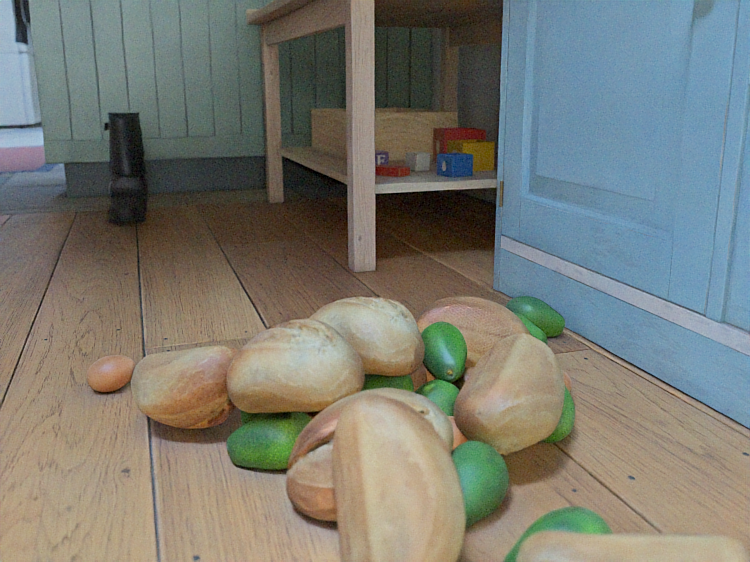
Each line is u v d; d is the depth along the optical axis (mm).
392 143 1865
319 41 2528
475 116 2386
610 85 960
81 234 1842
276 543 594
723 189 786
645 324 930
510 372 667
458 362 815
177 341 1067
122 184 2035
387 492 496
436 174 1594
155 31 2362
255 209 2195
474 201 2323
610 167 975
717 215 802
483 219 2013
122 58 2352
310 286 1354
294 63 2520
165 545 591
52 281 1399
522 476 694
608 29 953
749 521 618
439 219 2017
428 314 899
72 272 1466
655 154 888
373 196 1421
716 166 793
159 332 1107
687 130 830
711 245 810
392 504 493
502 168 1258
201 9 2389
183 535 605
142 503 652
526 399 639
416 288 1336
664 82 862
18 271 1477
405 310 735
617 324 986
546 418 649
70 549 587
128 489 675
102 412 835
